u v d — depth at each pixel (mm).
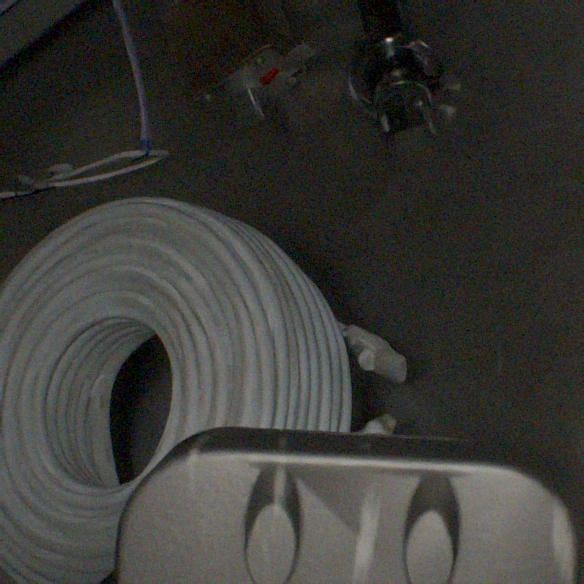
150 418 558
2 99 642
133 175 590
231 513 129
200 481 129
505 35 508
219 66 538
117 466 562
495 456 139
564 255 478
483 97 507
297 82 554
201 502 129
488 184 499
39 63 634
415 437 154
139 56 602
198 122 577
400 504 130
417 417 494
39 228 612
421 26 528
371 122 531
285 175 547
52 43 632
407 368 501
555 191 484
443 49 521
